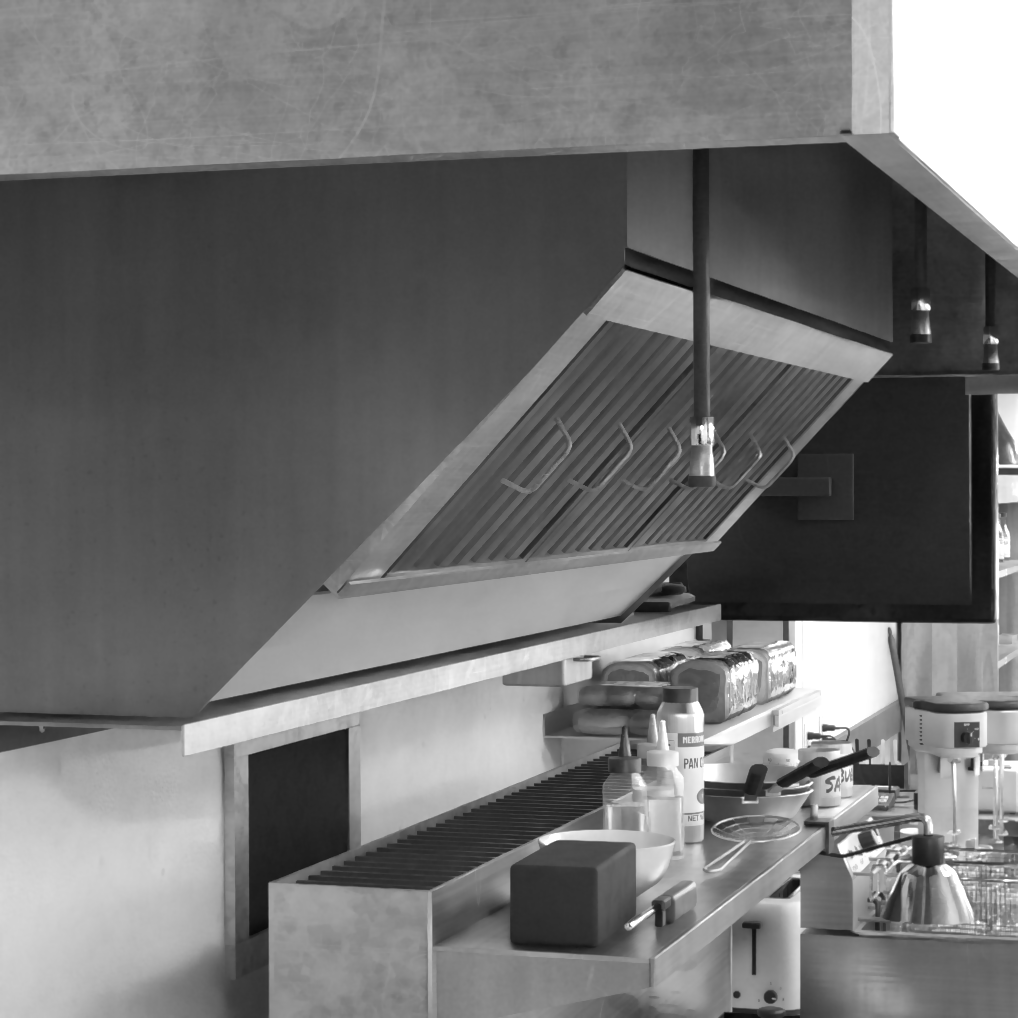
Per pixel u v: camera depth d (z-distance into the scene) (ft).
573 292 7.695
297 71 4.622
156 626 8.145
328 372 7.949
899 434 16.804
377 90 4.574
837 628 24.572
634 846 9.255
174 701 8.129
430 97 4.542
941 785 16.026
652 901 9.017
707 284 7.057
